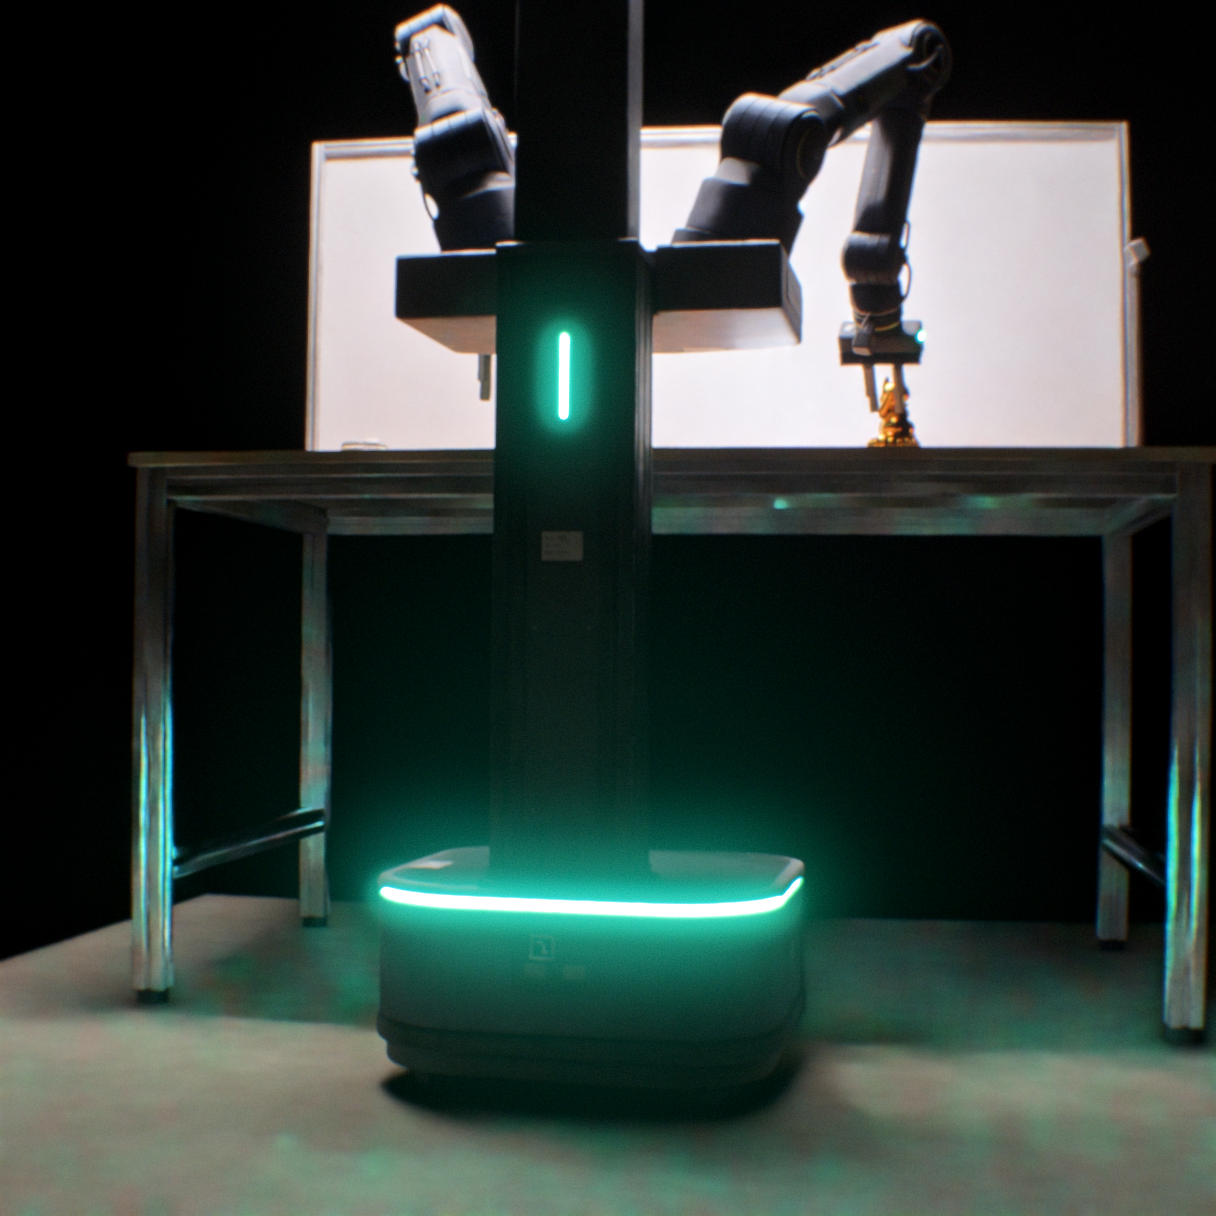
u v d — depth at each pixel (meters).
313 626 3.413
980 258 3.276
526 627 2.056
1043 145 3.261
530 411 2.060
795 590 3.626
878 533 3.242
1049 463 2.424
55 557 3.122
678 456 2.494
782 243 2.253
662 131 3.353
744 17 3.665
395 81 3.790
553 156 2.078
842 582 3.610
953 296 3.282
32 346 3.021
